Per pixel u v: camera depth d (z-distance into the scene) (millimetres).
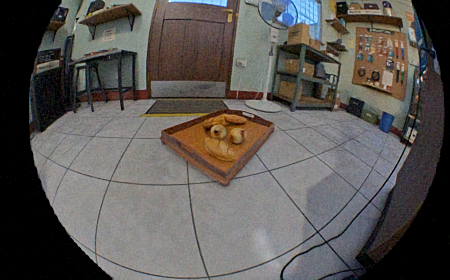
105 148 386
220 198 331
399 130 832
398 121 864
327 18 1541
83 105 746
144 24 889
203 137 609
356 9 1055
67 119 417
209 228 230
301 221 249
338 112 1628
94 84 853
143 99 1169
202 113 974
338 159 534
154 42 1013
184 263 119
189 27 1090
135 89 1080
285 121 1014
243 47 1344
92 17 401
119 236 108
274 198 341
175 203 282
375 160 473
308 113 1339
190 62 1226
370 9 781
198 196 325
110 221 131
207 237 204
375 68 1225
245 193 359
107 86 946
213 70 1343
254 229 238
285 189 377
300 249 162
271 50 1163
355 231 145
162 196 291
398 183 142
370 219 152
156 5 847
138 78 1079
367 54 1318
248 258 155
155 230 181
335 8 1508
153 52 1049
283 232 223
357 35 1397
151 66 1093
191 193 330
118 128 571
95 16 422
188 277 83
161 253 125
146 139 546
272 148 626
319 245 153
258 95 1630
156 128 666
